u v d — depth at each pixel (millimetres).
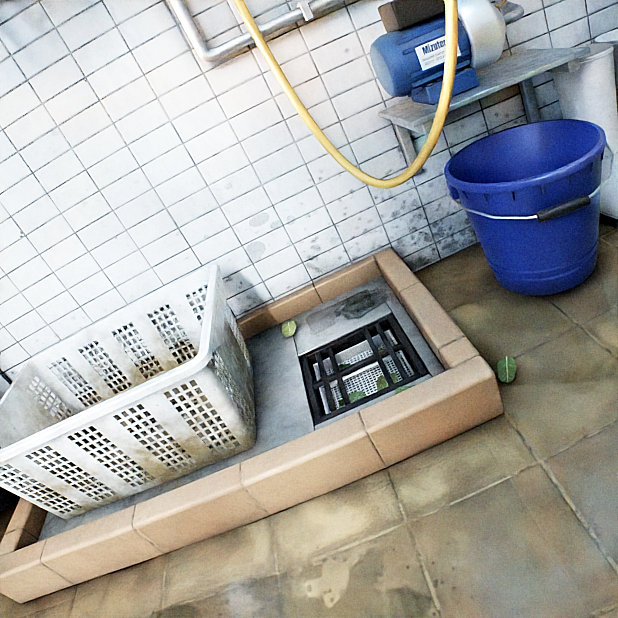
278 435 769
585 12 842
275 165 919
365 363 832
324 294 1050
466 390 625
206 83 819
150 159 871
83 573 712
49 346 1035
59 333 1023
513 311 836
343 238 1022
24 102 775
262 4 764
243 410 775
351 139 916
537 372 699
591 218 734
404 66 714
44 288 963
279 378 897
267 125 877
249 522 697
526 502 542
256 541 669
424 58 711
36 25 717
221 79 820
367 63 844
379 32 817
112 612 656
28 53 736
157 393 660
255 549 658
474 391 629
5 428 808
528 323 794
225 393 702
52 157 834
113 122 824
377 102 885
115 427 685
